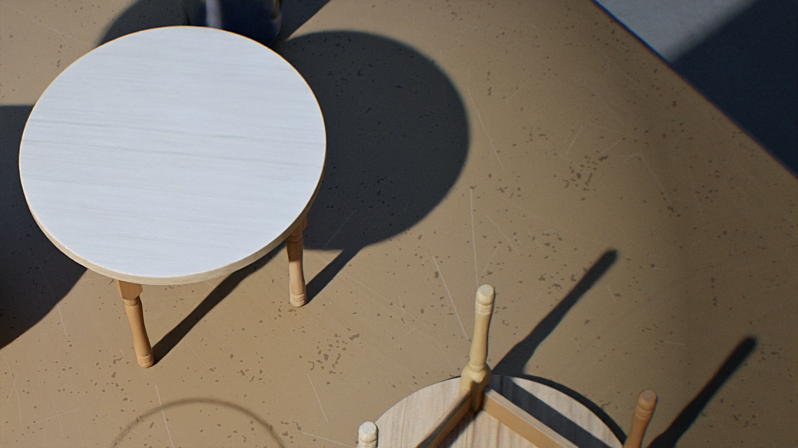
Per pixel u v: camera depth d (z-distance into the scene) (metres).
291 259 0.553
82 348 0.582
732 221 0.577
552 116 0.608
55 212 0.521
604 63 0.618
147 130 0.533
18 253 0.606
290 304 0.581
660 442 0.538
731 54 1.522
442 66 0.626
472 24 0.635
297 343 0.573
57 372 0.578
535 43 0.627
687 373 0.549
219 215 0.513
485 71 0.622
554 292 0.571
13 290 0.598
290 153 0.522
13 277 0.601
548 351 0.560
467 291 0.575
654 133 0.599
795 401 0.539
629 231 0.580
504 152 0.603
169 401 0.568
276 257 0.592
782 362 0.546
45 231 0.520
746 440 0.534
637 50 0.619
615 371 0.553
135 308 0.539
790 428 0.534
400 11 0.642
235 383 0.568
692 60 1.523
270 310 0.581
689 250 0.573
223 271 0.506
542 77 0.618
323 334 0.573
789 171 0.585
